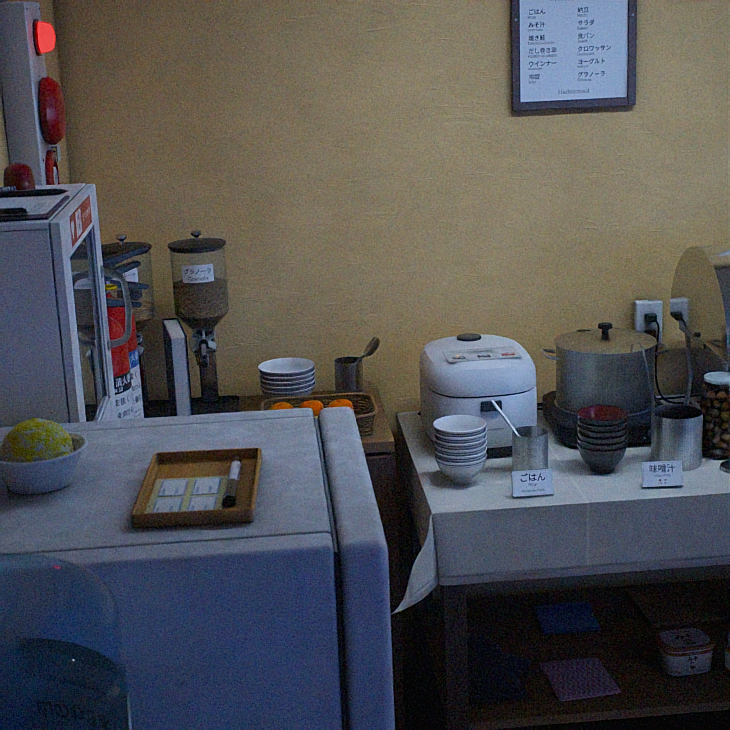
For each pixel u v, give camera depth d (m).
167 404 3.242
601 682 3.015
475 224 3.281
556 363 3.144
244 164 3.195
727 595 3.434
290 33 3.125
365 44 3.147
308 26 3.125
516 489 2.737
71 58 3.097
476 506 2.706
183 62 3.121
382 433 2.976
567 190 3.279
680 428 2.827
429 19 3.145
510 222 3.288
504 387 2.936
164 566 1.295
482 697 2.955
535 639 3.242
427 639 3.265
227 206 3.217
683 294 3.172
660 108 3.247
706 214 3.325
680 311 3.204
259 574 1.306
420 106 3.195
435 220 3.270
